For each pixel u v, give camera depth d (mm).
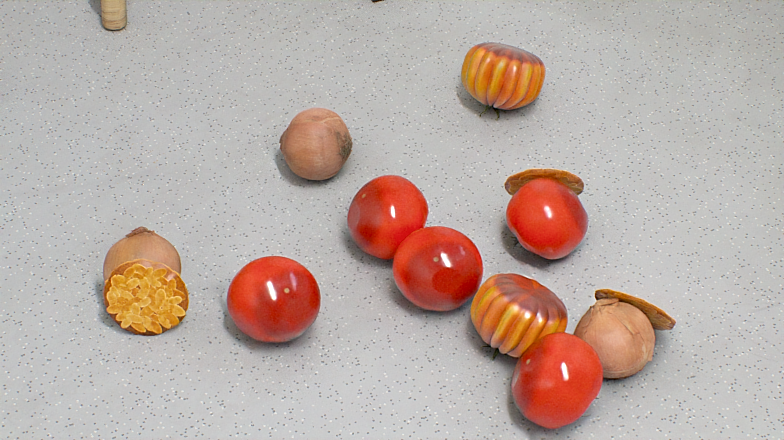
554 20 2084
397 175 1776
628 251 1803
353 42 2046
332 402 1649
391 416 1638
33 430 1618
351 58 2025
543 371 1587
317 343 1703
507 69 1905
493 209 1845
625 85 1999
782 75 2017
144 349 1693
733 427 1636
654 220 1838
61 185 1859
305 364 1683
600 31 2071
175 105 1958
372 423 1632
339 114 1952
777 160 1910
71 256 1783
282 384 1664
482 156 1906
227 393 1655
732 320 1736
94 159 1890
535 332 1638
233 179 1871
